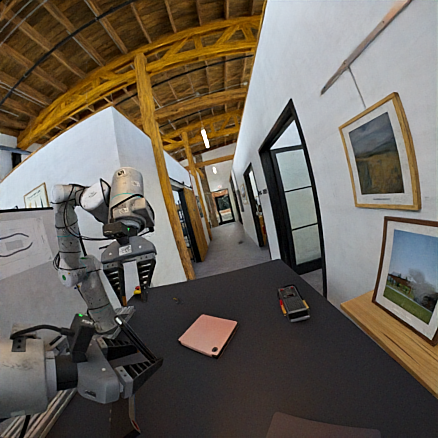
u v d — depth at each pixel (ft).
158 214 7.680
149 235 6.201
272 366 1.347
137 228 1.220
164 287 4.013
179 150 29.299
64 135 4.862
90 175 5.086
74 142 4.908
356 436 0.472
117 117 5.101
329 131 2.501
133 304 3.331
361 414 0.605
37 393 0.243
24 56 3.975
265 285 3.041
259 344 1.693
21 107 6.650
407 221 1.372
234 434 0.765
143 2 4.870
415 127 1.022
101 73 7.839
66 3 2.898
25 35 2.985
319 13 1.338
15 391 0.190
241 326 2.092
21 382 0.222
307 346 1.452
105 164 5.028
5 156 7.521
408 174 1.247
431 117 0.809
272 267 3.747
